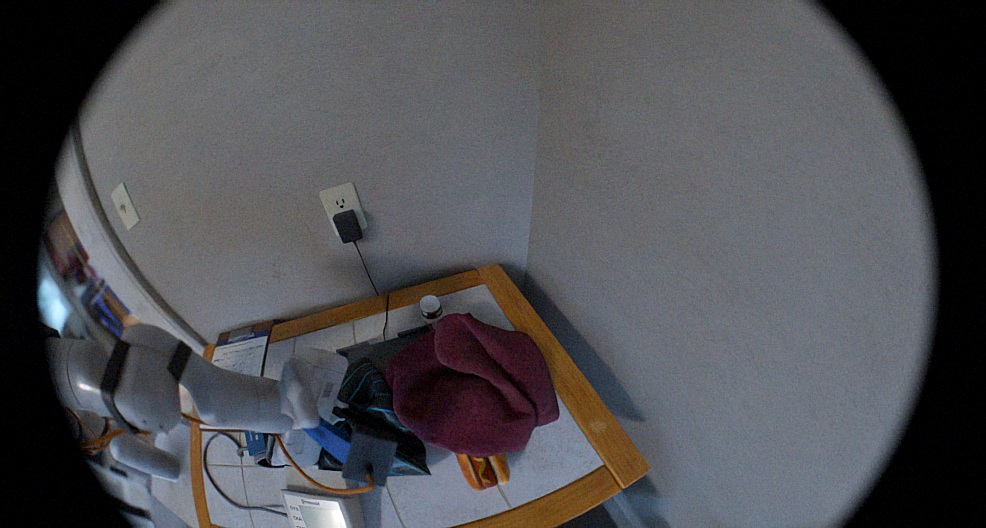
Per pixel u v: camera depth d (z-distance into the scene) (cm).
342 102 29.9
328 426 21.0
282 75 21.2
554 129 42.3
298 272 47.7
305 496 18.4
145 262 22.3
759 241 16.9
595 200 40.7
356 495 22.8
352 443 18.5
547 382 36.8
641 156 28.3
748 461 16.5
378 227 49.7
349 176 39.8
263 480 21.0
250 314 47.6
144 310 25.1
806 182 9.5
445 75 33.1
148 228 19.9
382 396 32.6
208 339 44.2
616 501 52.2
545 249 62.9
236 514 12.5
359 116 33.0
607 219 39.7
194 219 27.3
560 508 23.2
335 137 33.7
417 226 53.5
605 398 54.9
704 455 25.6
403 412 31.8
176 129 14.6
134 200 14.3
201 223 28.8
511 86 38.3
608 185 36.5
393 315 52.3
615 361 48.3
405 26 23.6
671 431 34.1
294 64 20.9
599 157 35.6
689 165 22.2
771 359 16.6
